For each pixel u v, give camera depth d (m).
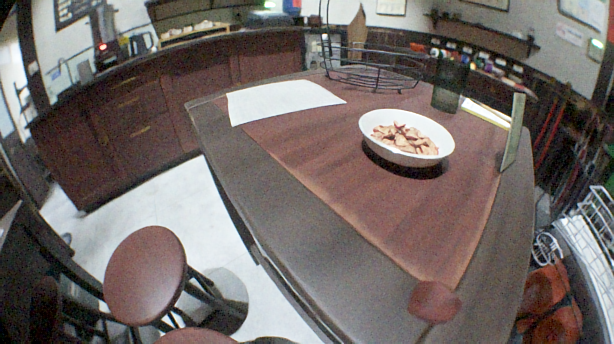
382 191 0.178
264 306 0.691
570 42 0.543
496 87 0.939
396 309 0.099
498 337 0.070
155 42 1.125
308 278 0.117
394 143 0.219
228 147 0.232
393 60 1.452
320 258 0.128
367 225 0.150
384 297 0.106
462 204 0.164
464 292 0.100
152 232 0.428
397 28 1.791
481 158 0.226
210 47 1.106
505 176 0.195
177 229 0.945
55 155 0.560
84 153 0.755
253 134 0.258
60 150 0.587
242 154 0.220
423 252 0.129
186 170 1.356
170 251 0.394
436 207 0.162
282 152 0.224
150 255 0.374
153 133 1.118
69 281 0.342
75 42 0.557
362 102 0.355
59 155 0.588
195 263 0.806
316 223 0.150
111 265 0.320
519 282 0.095
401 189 0.180
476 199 0.168
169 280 0.336
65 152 0.625
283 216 0.155
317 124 0.279
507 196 0.168
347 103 0.347
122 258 0.346
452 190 0.178
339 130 0.266
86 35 0.611
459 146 0.246
